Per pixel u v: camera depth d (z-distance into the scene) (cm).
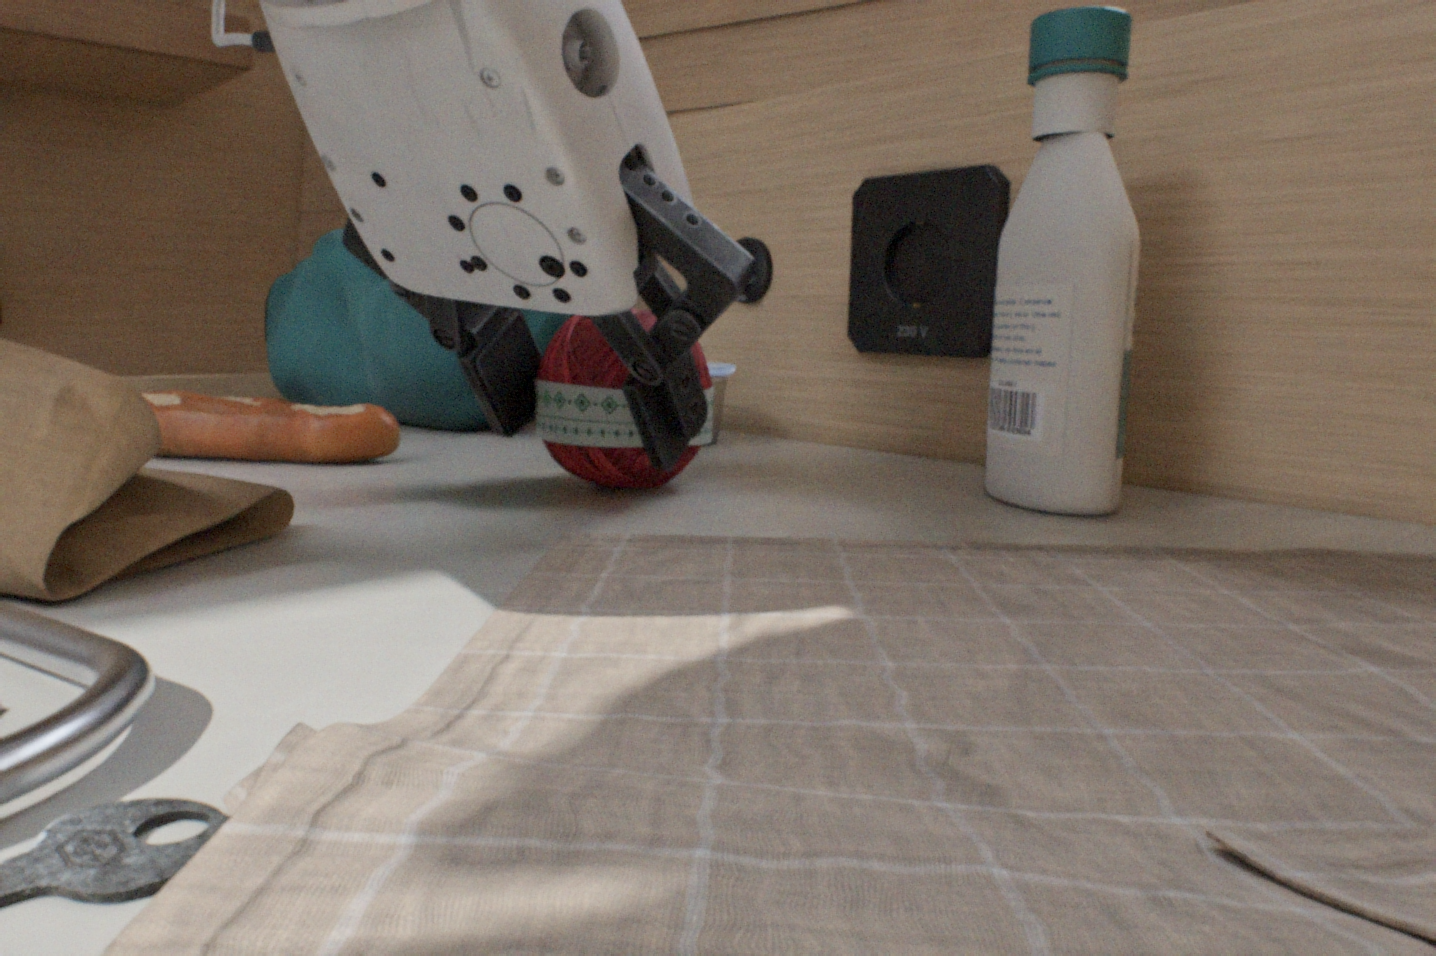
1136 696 17.6
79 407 22.6
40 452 21.9
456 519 32.2
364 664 18.8
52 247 107.4
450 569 25.9
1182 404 40.4
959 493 38.9
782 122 54.6
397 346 52.9
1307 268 36.7
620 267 28.6
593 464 36.7
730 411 59.5
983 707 16.9
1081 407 33.9
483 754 13.4
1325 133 35.9
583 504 35.2
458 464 44.0
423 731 14.8
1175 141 39.7
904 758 14.9
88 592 23.2
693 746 15.1
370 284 56.1
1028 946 8.8
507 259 29.6
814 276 53.9
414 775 11.9
